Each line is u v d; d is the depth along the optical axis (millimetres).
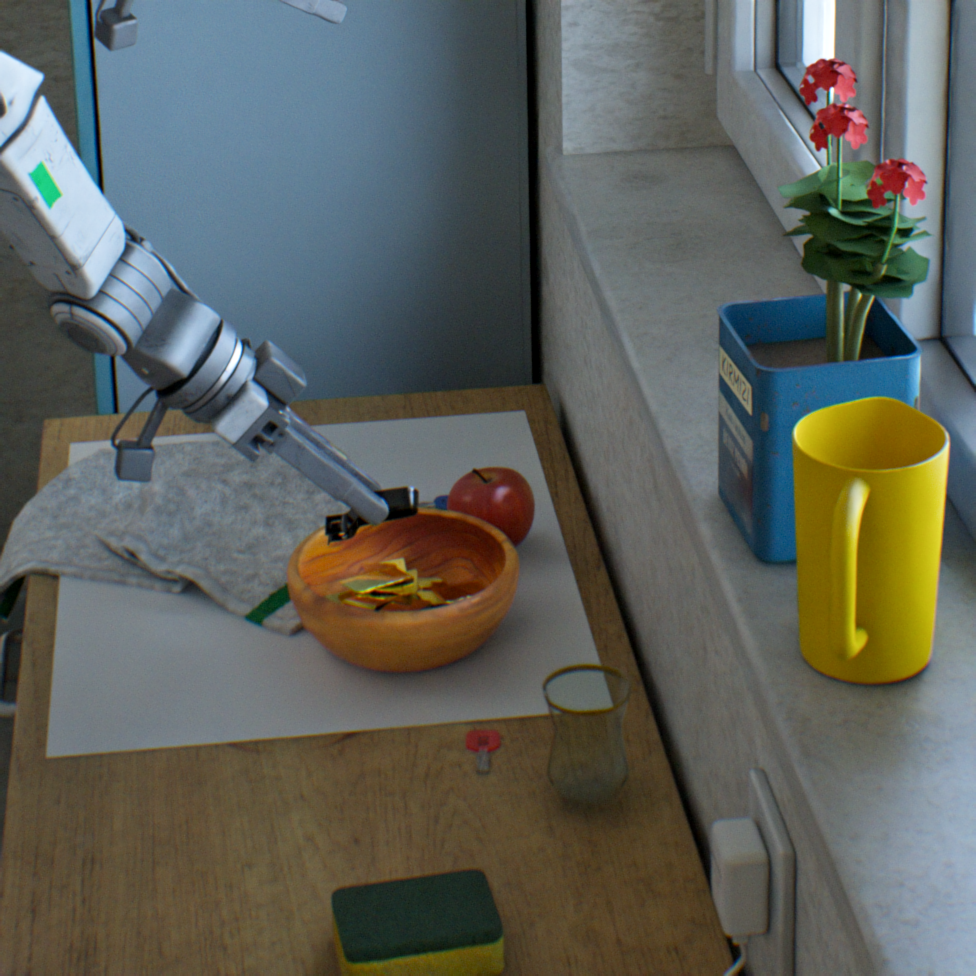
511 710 1849
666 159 2236
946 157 1711
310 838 1710
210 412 1826
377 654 1866
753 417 1552
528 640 1939
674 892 1649
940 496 1425
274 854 1694
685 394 1796
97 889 1662
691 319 1916
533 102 2439
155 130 2354
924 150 1711
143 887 1663
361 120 2377
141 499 2074
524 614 1974
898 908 1253
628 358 1867
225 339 1826
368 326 2434
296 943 1607
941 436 1443
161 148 2359
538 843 1701
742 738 1579
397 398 2337
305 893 1654
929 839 1306
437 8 2356
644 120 2252
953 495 1630
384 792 1758
